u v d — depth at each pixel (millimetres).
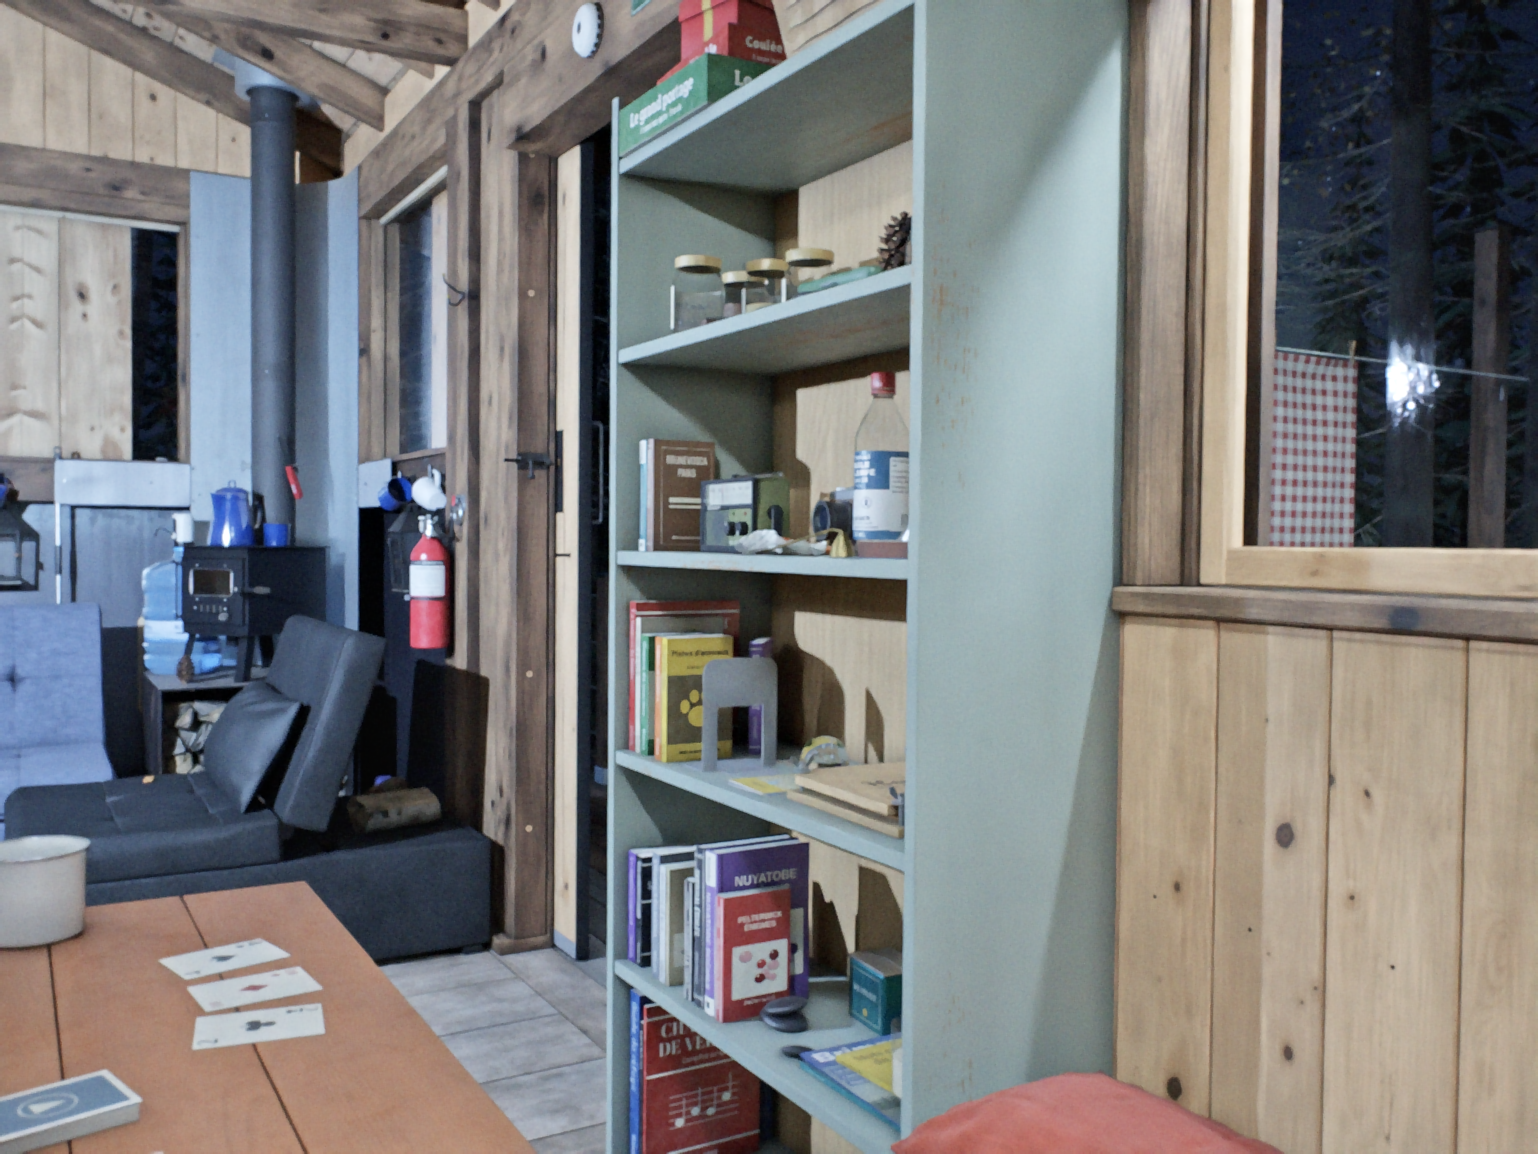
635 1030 2082
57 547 4602
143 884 3006
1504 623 1123
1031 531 1459
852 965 1845
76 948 1128
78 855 1155
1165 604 1451
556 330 3442
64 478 4603
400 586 4137
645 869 2049
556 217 3437
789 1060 1694
